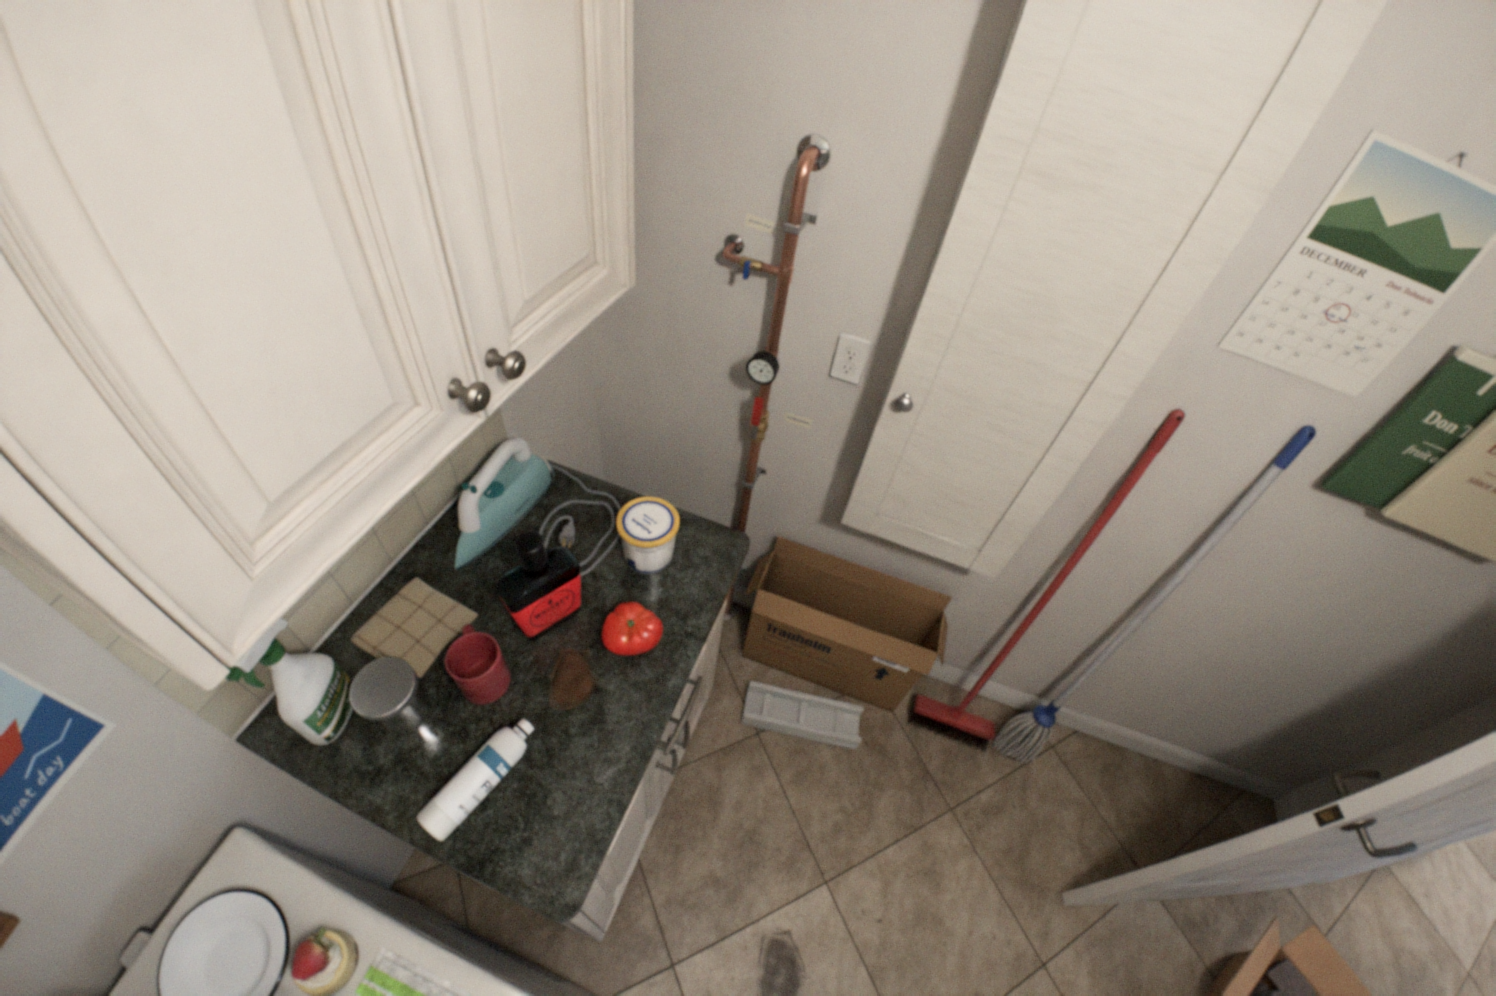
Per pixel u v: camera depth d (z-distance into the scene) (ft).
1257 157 2.259
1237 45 2.056
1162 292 2.764
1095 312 2.972
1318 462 3.561
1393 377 3.058
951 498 4.168
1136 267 2.756
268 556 1.437
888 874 5.271
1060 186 2.642
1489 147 2.210
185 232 1.006
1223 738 5.781
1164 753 6.229
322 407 1.457
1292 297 2.996
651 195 3.950
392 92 1.327
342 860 3.901
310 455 1.468
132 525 1.088
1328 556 3.976
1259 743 5.640
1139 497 4.235
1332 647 4.502
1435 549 3.615
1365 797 2.806
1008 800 5.866
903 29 2.848
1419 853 4.593
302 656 2.553
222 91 0.972
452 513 3.839
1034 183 2.673
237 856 2.521
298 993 2.222
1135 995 4.754
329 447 1.520
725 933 4.799
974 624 5.888
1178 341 3.408
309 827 3.470
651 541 3.481
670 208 3.970
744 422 5.093
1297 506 3.817
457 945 2.851
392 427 1.755
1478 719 4.254
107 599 1.063
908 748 6.122
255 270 1.169
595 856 2.655
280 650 2.368
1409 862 5.729
